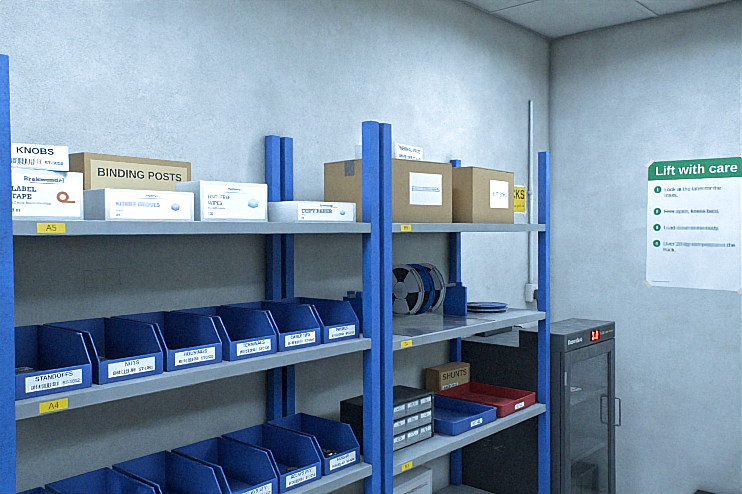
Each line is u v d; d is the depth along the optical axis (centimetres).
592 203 348.0
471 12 305.9
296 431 187.0
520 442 279.3
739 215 303.8
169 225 140.7
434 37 285.4
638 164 332.4
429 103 283.3
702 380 315.4
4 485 117.5
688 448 320.2
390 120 264.6
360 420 206.5
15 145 131.6
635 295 334.7
